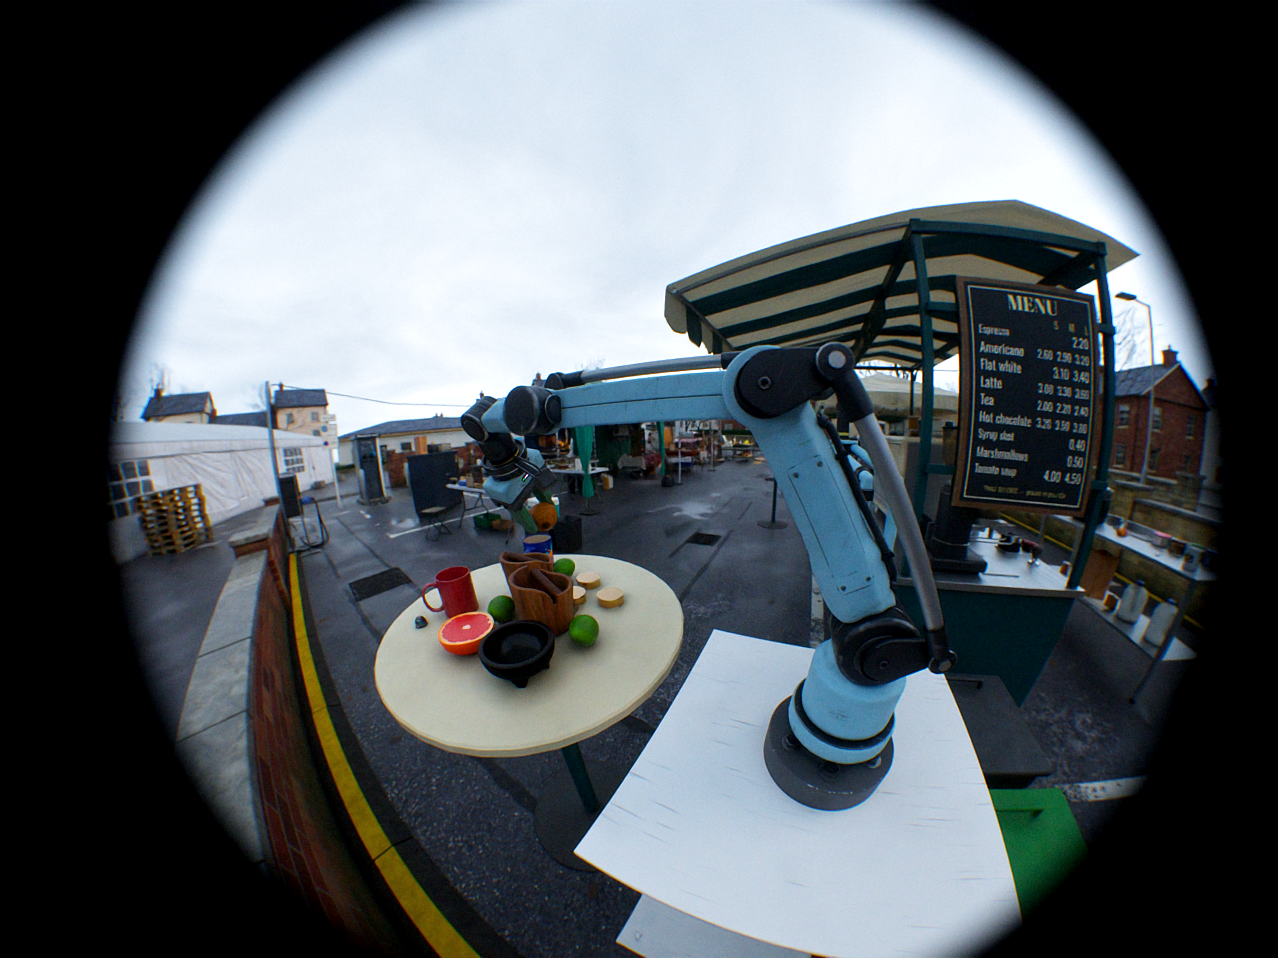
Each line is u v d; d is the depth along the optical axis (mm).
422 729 283
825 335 1815
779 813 219
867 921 93
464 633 451
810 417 210
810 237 764
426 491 4856
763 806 230
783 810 222
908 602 885
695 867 172
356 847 409
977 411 658
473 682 389
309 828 299
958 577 809
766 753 286
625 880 159
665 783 268
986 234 510
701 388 261
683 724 354
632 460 8794
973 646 776
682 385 267
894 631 197
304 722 798
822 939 90
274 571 1522
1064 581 613
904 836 158
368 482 6226
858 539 208
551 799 839
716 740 326
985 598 744
